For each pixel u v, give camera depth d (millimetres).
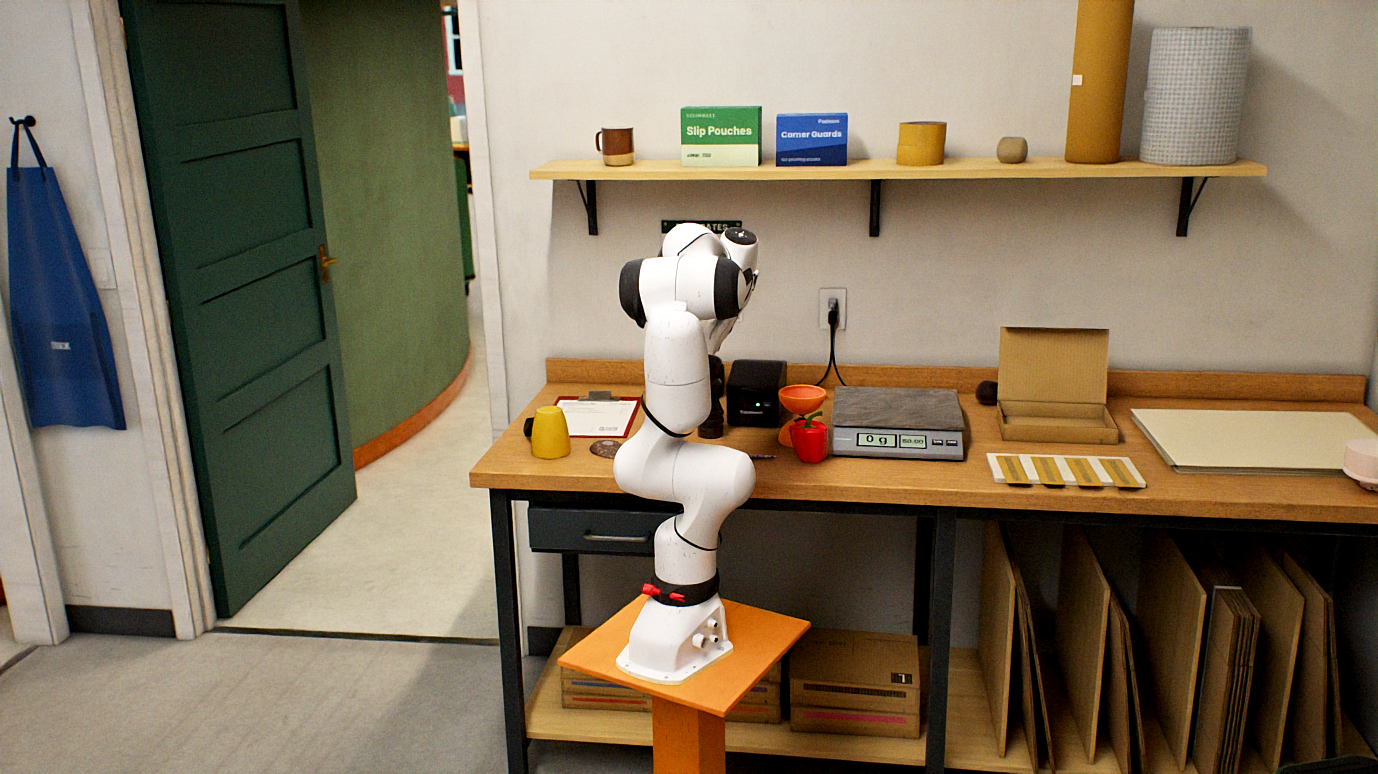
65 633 3685
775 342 3117
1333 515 2329
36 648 3633
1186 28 2746
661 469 1962
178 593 3615
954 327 3038
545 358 3224
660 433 1928
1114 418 2838
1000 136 2876
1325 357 2934
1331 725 2531
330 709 3276
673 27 2903
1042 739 2803
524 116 3023
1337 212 2825
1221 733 2543
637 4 2899
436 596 3904
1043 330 2826
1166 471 2504
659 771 2168
